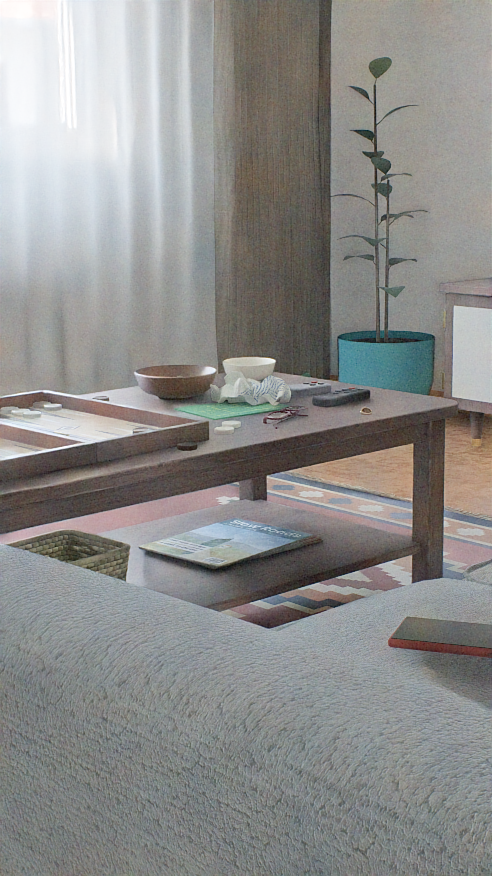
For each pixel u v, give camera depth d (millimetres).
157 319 4552
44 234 4230
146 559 2658
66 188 4287
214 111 4504
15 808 939
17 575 1038
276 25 4574
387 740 743
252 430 2450
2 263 4165
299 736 768
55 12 4182
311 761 751
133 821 840
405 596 1520
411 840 691
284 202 4696
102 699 871
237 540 2728
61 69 4217
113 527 3494
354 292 5249
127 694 859
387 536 2792
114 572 2436
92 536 2524
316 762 749
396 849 694
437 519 2731
